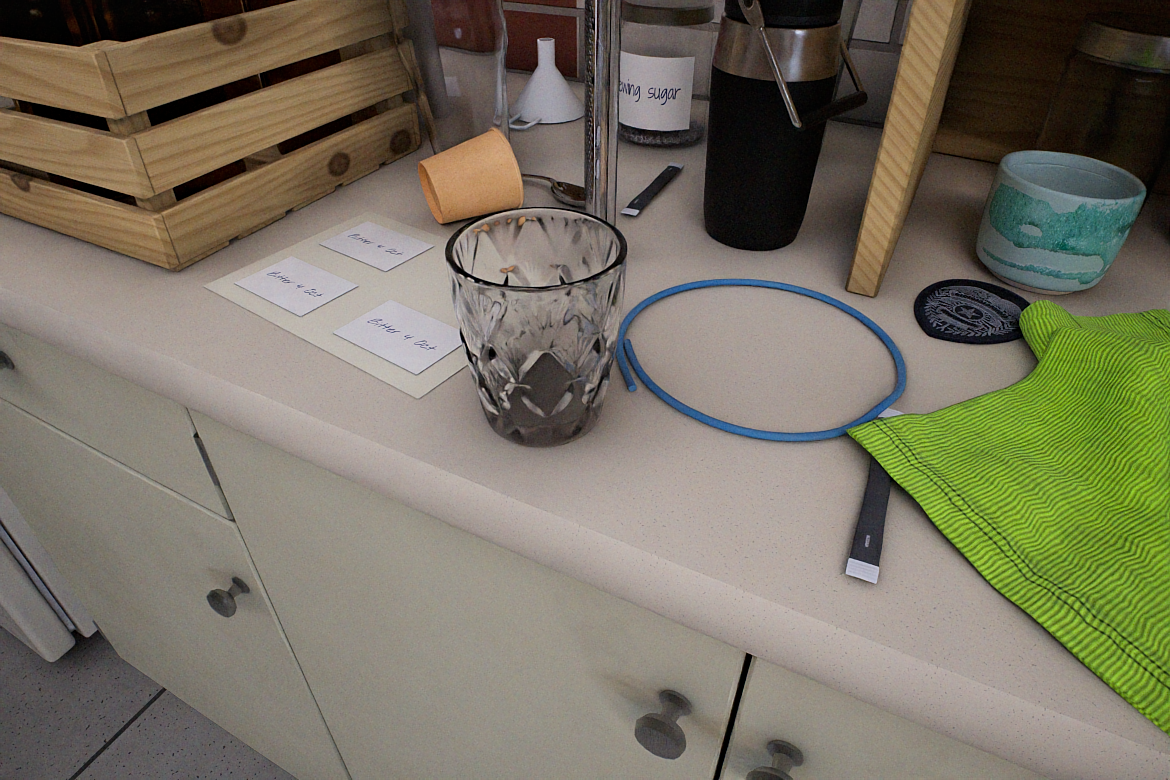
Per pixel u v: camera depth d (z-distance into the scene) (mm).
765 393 377
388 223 536
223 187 491
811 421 359
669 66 613
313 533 476
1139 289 465
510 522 324
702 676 353
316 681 651
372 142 606
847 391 378
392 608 481
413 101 694
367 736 671
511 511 320
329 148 566
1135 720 235
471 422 358
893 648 258
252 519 513
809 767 353
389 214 551
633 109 646
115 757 1092
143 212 458
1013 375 389
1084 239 420
